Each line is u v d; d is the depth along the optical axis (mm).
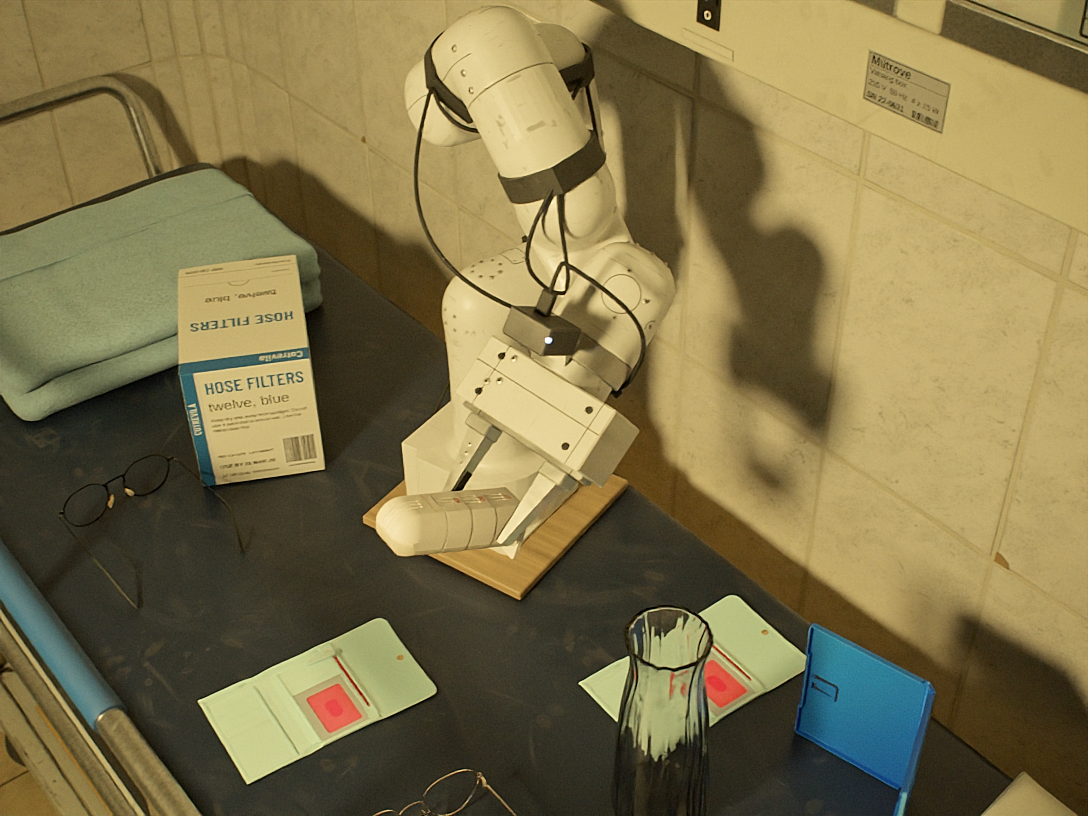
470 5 1591
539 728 1278
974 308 1190
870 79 1064
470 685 1318
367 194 1975
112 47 2075
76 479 1546
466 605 1395
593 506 1485
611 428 1105
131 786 1305
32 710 2000
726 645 1346
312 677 1321
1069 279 1102
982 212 1142
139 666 1342
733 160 1351
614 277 1119
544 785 1230
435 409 1541
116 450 1584
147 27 2095
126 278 1695
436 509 1104
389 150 1873
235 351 1469
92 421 1623
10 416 1632
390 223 1955
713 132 1358
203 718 1291
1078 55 920
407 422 1613
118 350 1628
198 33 2121
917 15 1007
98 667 1341
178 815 948
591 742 1264
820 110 1236
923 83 1026
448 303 1320
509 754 1256
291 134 2089
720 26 1167
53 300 1661
